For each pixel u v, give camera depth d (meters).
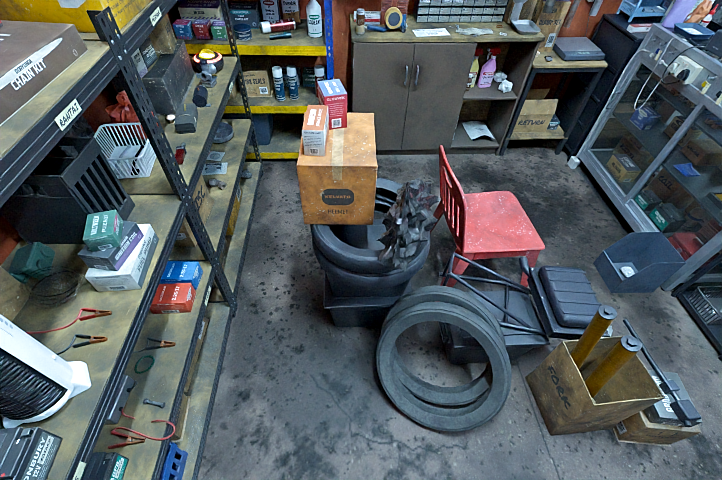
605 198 2.710
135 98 1.071
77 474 0.824
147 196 1.374
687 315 2.076
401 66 2.435
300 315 2.016
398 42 2.334
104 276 1.046
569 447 1.623
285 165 2.892
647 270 2.002
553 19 2.485
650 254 2.176
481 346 1.619
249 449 1.587
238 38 2.285
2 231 1.178
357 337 1.937
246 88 2.575
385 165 2.920
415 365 1.844
